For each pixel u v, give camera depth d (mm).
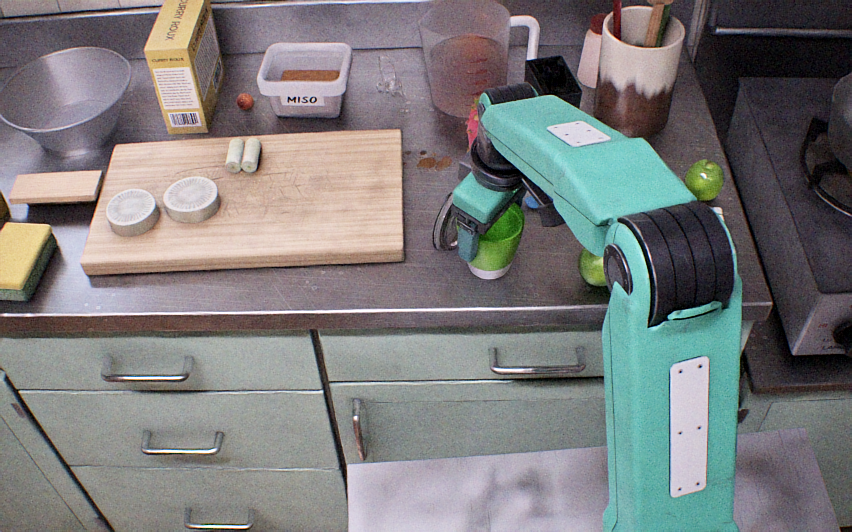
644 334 579
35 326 1114
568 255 1143
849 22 1409
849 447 1398
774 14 1403
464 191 958
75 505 1551
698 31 1446
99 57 1350
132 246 1137
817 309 1149
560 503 1058
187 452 1321
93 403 1289
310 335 1162
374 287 1116
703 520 663
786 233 1241
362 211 1168
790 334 1231
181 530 1619
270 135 1277
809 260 1151
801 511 1036
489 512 1052
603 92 1269
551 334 1159
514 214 1094
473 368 1216
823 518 1028
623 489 659
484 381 1244
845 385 1223
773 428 1345
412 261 1143
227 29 1427
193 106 1288
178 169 1234
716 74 1497
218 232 1149
